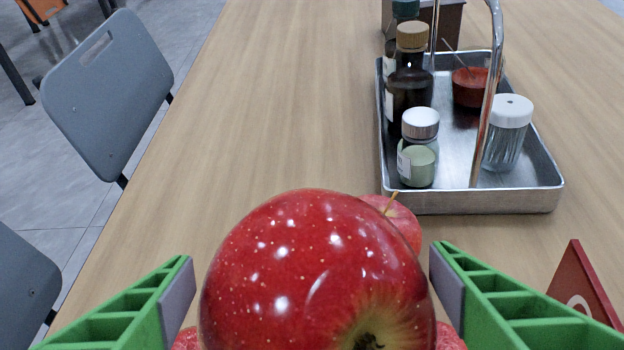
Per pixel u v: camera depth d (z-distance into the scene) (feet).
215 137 1.812
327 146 1.686
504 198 1.263
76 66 2.150
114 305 0.324
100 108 2.253
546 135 1.608
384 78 1.848
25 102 7.568
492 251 1.221
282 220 0.384
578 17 2.402
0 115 7.428
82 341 0.296
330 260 0.344
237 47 2.536
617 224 1.253
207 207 1.479
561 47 2.143
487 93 1.053
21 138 6.757
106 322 0.300
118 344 0.264
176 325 0.353
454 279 0.337
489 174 1.451
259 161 1.653
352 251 0.351
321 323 0.328
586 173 1.430
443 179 1.456
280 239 0.366
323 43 2.461
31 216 5.278
